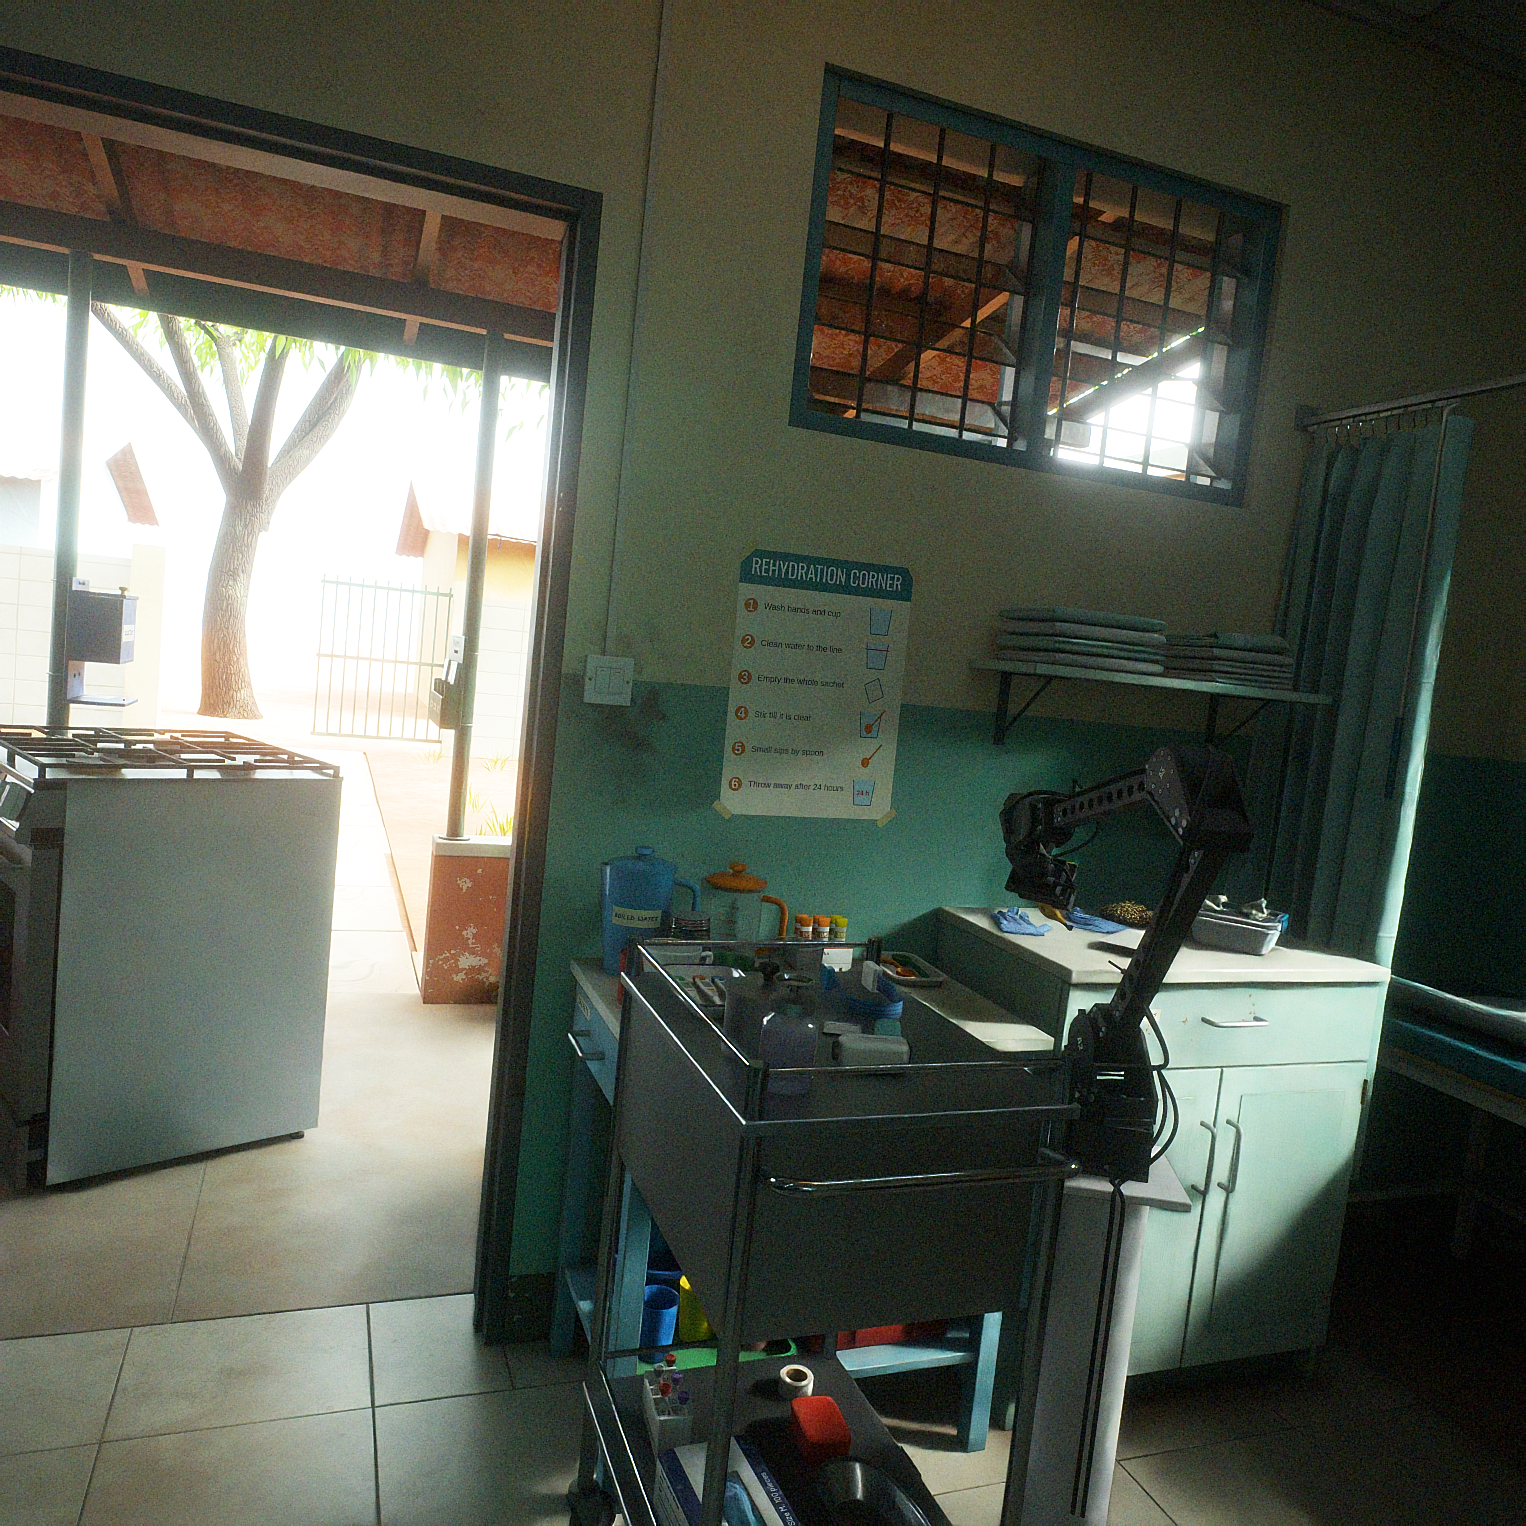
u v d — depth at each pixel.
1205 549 2.498
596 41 1.939
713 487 2.098
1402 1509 1.944
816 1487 1.501
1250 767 2.597
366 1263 2.365
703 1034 1.384
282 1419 1.888
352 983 4.170
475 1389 2.008
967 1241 1.275
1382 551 2.340
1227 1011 2.083
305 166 1.868
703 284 2.050
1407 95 2.550
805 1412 1.595
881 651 2.253
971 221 3.511
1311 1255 2.224
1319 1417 2.175
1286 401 2.529
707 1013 1.308
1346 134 2.504
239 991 2.730
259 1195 2.595
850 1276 1.227
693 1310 1.883
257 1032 2.773
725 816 2.178
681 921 1.954
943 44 2.156
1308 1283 2.229
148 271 3.880
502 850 4.040
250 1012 2.755
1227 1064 2.097
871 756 2.272
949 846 2.359
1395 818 2.226
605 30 1.942
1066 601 2.390
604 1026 1.844
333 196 3.522
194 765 2.589
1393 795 2.239
